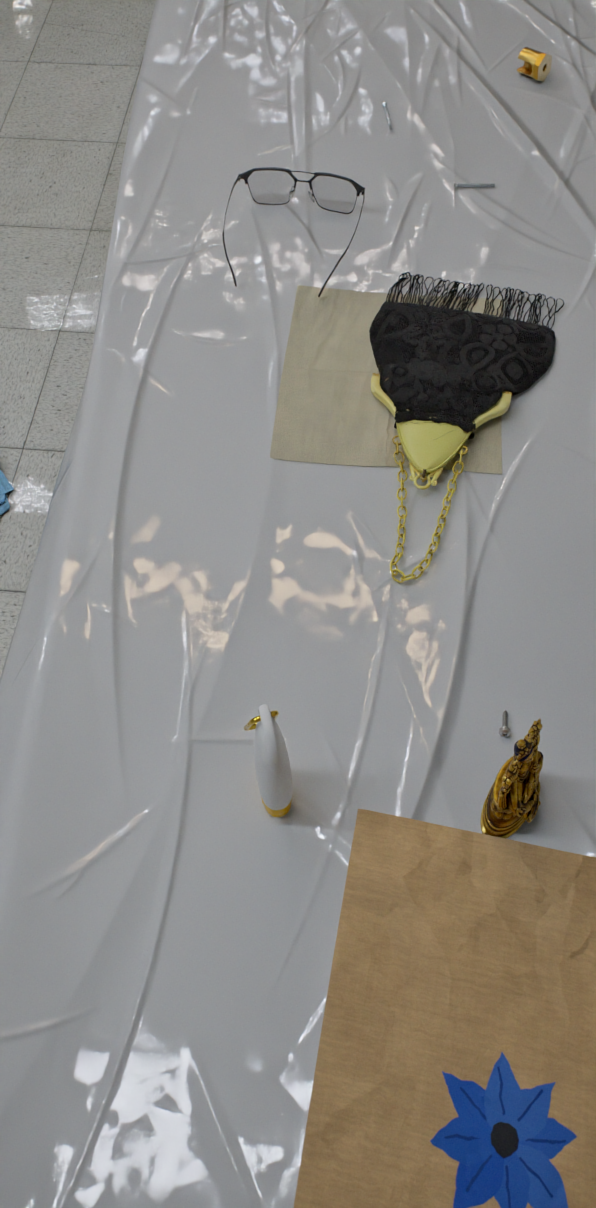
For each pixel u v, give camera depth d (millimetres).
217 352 1001
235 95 1230
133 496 901
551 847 723
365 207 1114
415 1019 663
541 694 787
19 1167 619
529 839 726
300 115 1206
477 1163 619
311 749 768
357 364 985
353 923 695
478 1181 615
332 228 1097
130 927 700
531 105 1202
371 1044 655
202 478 915
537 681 794
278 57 1273
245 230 1099
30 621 845
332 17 1318
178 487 910
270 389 972
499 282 1041
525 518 879
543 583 843
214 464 924
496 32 1287
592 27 1284
